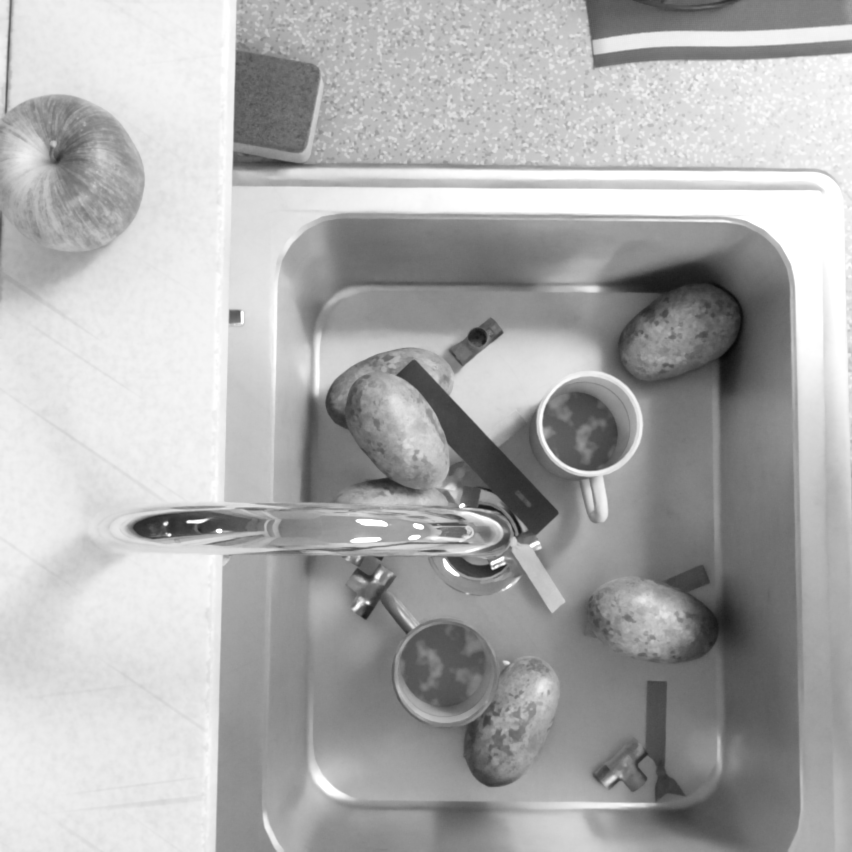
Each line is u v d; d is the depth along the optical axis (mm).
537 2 941
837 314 913
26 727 651
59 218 617
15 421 668
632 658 1060
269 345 913
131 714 652
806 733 884
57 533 662
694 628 1004
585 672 1059
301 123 899
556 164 928
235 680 889
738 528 1026
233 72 708
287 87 902
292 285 975
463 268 1047
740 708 1014
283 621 949
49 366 670
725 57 935
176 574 659
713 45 936
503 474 1039
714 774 1049
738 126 931
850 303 918
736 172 923
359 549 550
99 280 675
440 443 982
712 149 929
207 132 683
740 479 1023
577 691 1057
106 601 658
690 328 1013
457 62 936
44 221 617
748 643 997
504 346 1087
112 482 664
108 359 671
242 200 924
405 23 940
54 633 656
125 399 669
